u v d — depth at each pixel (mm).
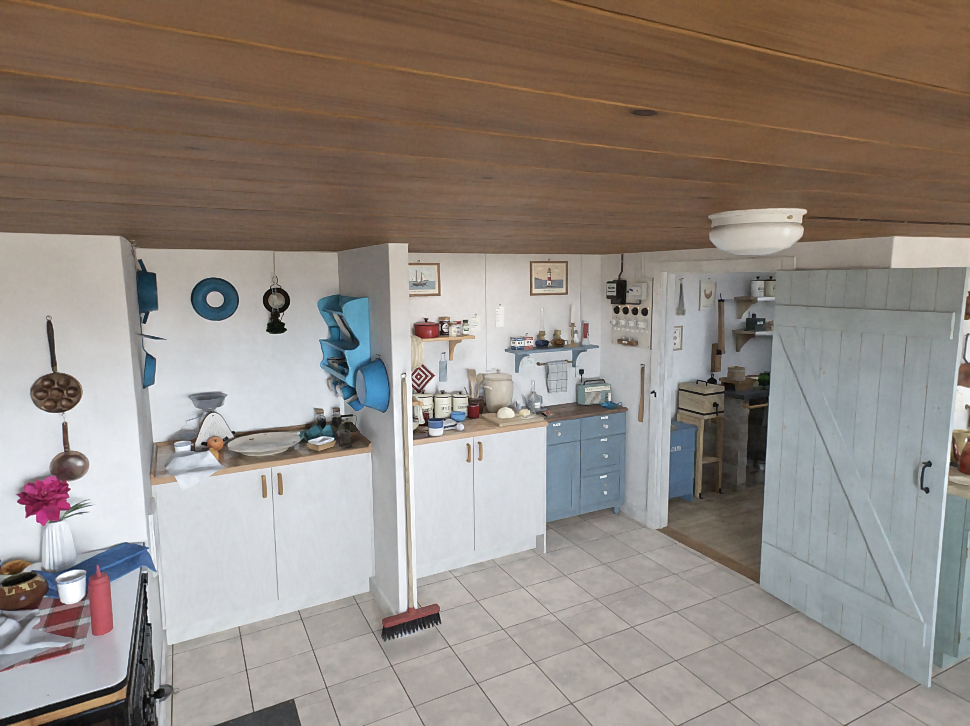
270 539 3069
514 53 431
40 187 1064
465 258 4045
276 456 3086
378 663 2829
